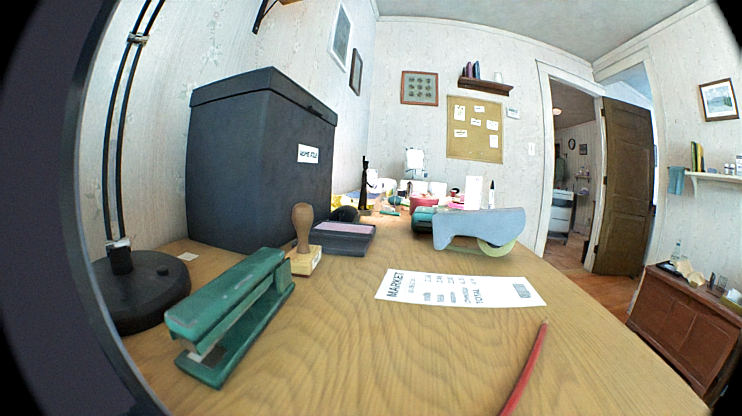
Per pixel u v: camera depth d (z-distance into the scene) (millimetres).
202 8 235
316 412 83
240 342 117
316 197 477
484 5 1370
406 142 1986
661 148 730
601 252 1699
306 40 698
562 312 163
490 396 91
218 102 267
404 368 125
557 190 2969
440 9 1601
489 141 1865
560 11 1007
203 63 305
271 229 309
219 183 281
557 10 1016
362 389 105
